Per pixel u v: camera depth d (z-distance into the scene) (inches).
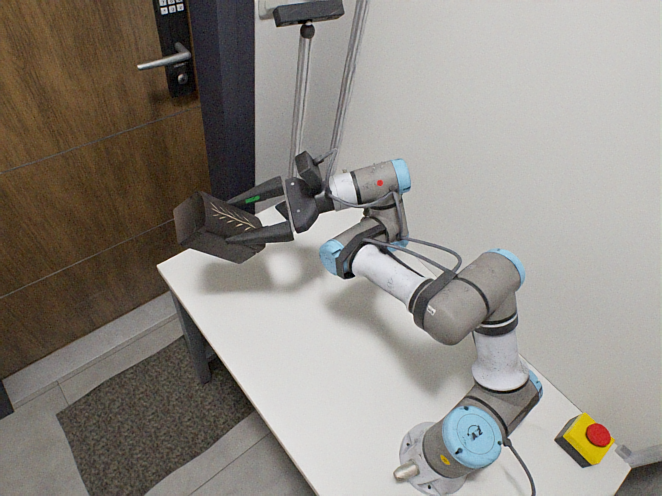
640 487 39.85
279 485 57.14
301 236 43.69
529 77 26.59
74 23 35.84
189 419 60.46
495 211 33.37
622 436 34.03
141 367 63.83
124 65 40.96
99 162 46.54
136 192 52.77
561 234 29.91
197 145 53.79
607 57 22.93
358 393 34.85
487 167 32.05
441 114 33.04
